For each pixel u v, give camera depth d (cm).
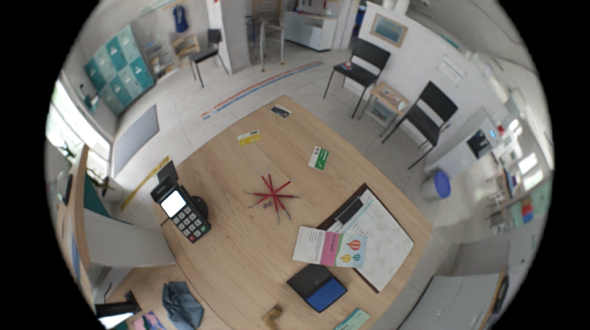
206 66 218.4
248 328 21.7
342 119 164.2
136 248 16.3
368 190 45.6
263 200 40.4
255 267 32.5
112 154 108.9
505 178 83.2
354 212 41.3
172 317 15.3
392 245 36.7
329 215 41.5
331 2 178.9
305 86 190.1
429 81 98.6
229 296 26.8
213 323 20.2
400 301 71.4
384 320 62.6
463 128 86.4
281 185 44.8
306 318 25.5
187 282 25.9
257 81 189.8
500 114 40.5
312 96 179.8
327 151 51.8
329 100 179.1
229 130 53.2
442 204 120.8
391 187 47.2
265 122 56.2
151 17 83.5
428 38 71.8
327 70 221.9
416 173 138.4
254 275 31.3
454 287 41.0
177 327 14.0
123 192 90.9
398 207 43.7
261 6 250.6
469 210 116.1
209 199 40.2
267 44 275.8
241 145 50.1
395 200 44.9
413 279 81.7
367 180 47.9
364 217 41.2
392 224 40.2
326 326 23.9
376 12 90.5
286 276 32.1
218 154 47.9
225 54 170.5
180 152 126.5
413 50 94.8
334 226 39.5
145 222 85.1
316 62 234.7
